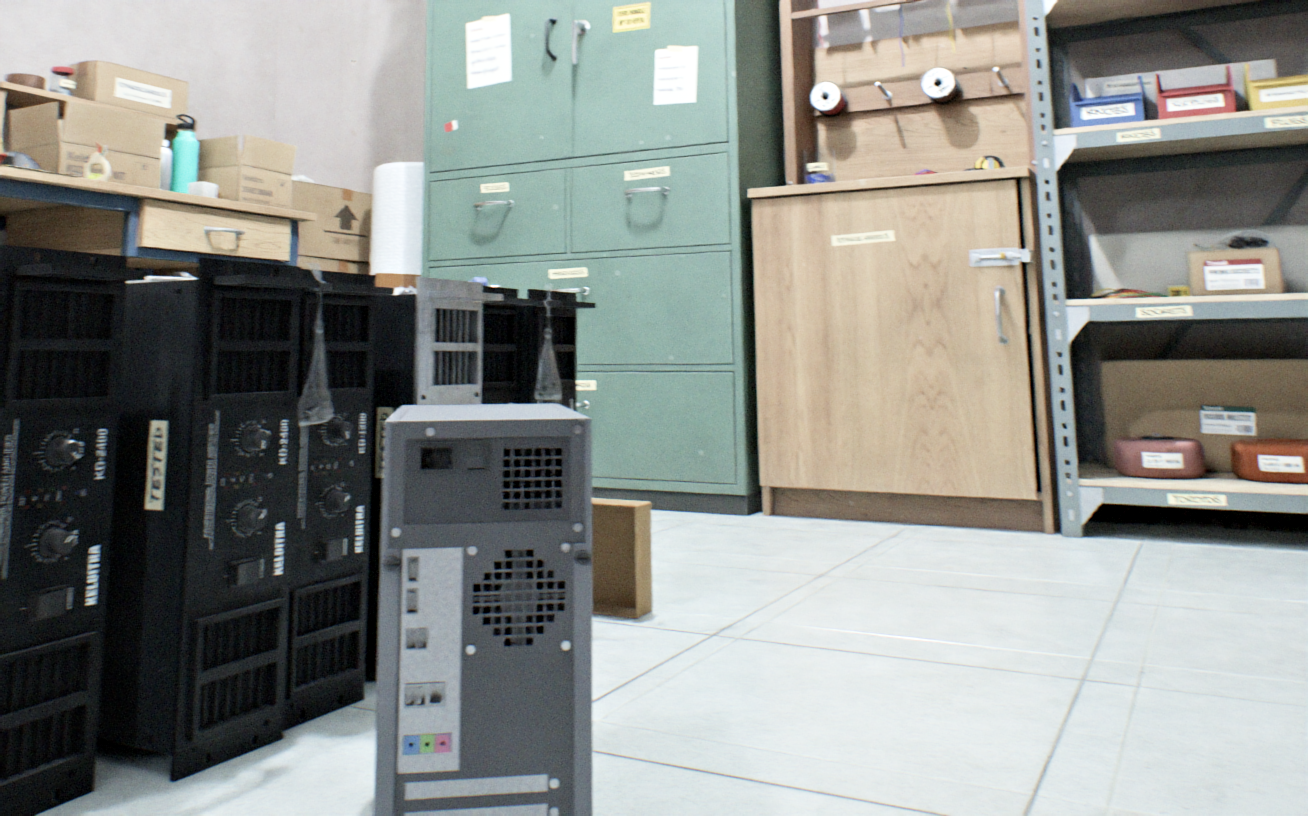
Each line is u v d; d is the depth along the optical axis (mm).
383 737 814
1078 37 3043
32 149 2979
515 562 856
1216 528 2570
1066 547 2330
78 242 3092
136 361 1182
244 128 4334
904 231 2729
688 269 2979
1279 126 2383
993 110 3112
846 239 2795
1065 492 2476
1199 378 2640
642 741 1172
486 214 3318
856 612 1754
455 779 817
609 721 1237
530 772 825
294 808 1003
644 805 1005
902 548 2332
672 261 3004
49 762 1008
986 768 1089
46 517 1023
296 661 1245
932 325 2665
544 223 3216
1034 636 1597
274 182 3464
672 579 2023
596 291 3103
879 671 1426
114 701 1126
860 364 2734
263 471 1195
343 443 1329
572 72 3240
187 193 3290
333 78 4360
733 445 2848
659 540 2455
